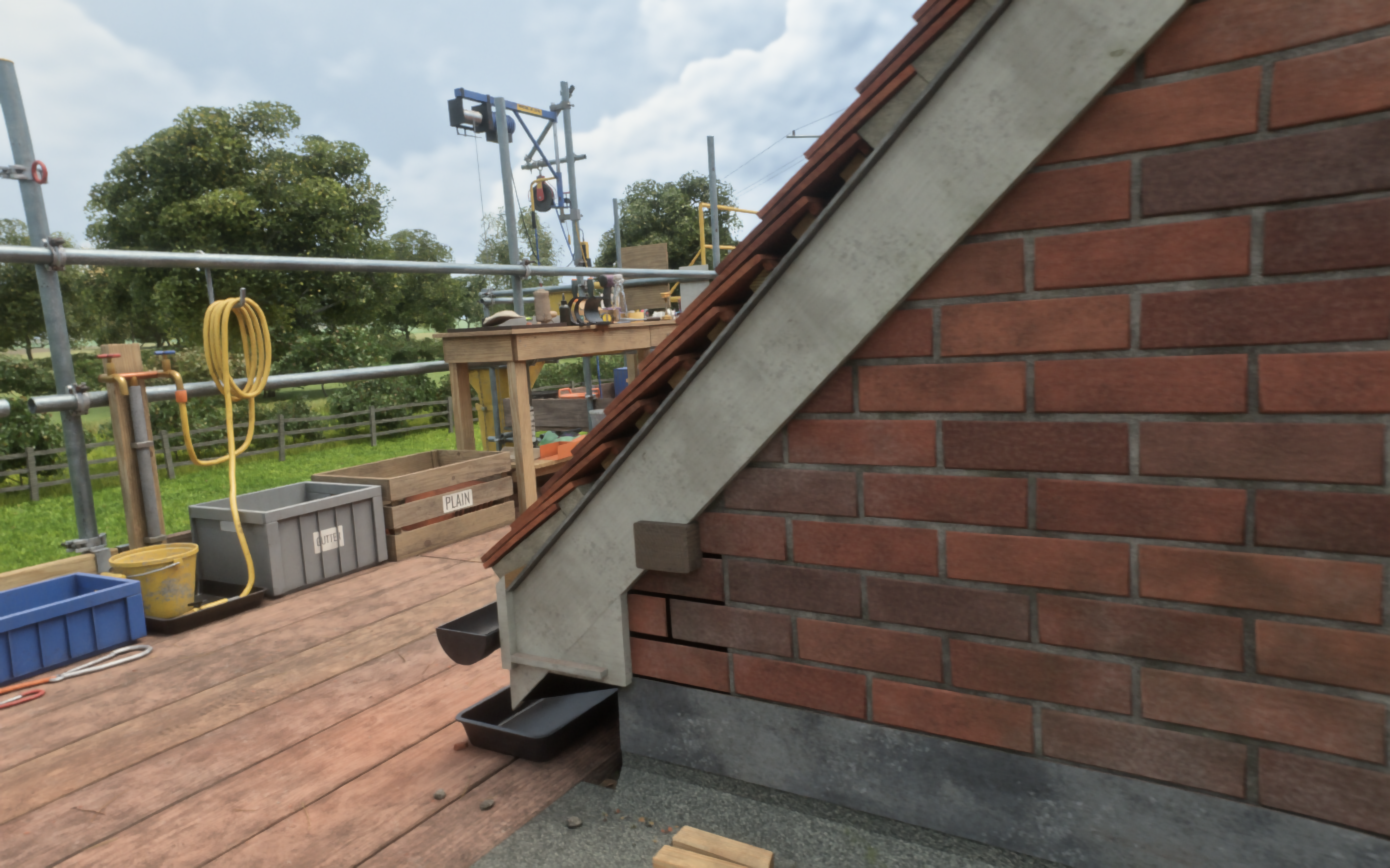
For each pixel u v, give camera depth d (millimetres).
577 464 1495
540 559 1595
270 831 1550
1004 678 1216
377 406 27853
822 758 1369
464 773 1691
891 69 1143
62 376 2835
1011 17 1082
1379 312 967
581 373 35595
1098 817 1174
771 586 1381
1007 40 1087
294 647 2446
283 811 1610
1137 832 1153
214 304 3140
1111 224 1080
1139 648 1124
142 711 2099
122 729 2010
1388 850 1033
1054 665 1180
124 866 1493
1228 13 998
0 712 2174
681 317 1351
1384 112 951
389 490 3242
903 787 1307
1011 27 1083
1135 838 1155
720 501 1411
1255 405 1032
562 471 1515
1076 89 1057
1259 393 1027
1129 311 1080
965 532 1216
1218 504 1060
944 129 1136
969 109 1118
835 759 1358
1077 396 1119
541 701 1972
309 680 2203
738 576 1409
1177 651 1103
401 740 1845
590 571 1535
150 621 2657
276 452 26183
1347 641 1020
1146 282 1068
